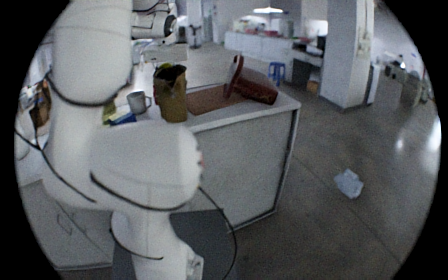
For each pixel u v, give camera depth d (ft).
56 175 0.519
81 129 0.576
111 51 0.495
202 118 2.350
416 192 4.288
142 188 0.593
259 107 2.592
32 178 1.408
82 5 0.346
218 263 1.390
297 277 3.114
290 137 3.193
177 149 0.631
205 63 18.548
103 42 0.457
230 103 2.669
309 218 4.358
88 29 0.399
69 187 0.548
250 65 17.513
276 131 2.979
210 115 2.410
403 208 3.939
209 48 29.044
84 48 0.417
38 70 18.836
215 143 2.582
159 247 0.919
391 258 2.776
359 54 7.408
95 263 2.839
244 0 30.975
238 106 2.618
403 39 19.479
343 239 3.687
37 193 1.591
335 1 6.623
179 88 1.991
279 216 4.496
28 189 1.473
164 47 2.327
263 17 34.766
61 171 0.525
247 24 33.518
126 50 0.566
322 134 7.517
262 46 18.910
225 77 13.963
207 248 1.510
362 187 4.991
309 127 7.971
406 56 20.654
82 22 0.375
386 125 8.406
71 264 2.540
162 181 0.608
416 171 5.163
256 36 19.172
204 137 2.454
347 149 6.639
